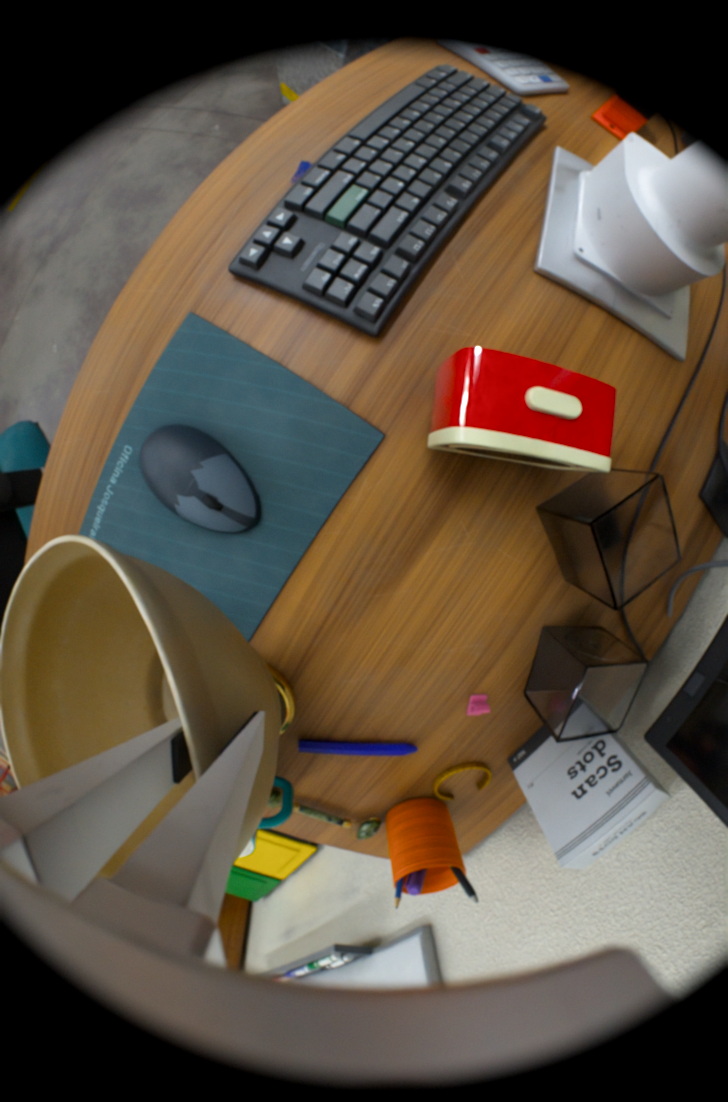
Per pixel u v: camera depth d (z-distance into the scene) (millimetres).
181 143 548
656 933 159
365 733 328
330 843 382
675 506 296
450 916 380
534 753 335
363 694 315
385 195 179
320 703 314
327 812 361
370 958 403
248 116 546
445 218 191
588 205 181
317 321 225
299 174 180
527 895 316
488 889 369
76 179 496
